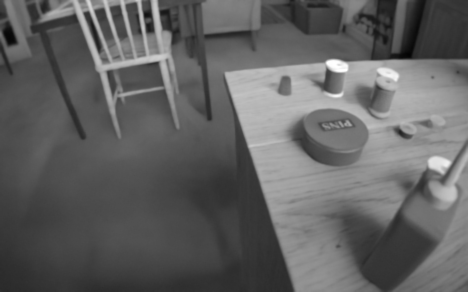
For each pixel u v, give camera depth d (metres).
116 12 1.097
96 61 1.201
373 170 0.246
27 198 1.155
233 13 2.194
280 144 0.278
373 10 2.453
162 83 1.991
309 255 0.185
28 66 2.547
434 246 0.114
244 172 0.408
